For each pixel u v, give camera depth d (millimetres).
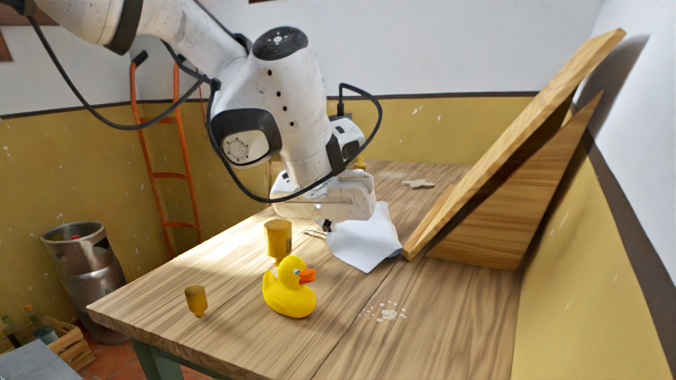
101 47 1613
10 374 694
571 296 293
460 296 536
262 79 420
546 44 1021
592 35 906
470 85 1158
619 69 446
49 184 1612
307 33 1302
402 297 541
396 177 1116
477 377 398
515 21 1026
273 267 645
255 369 426
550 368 277
